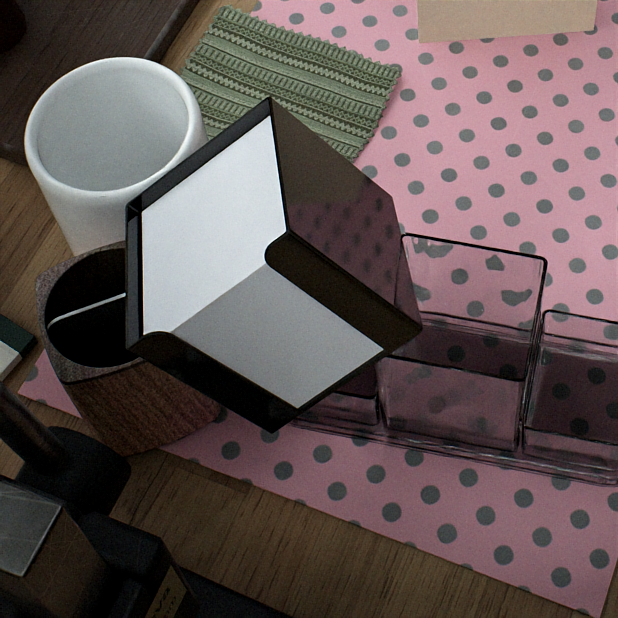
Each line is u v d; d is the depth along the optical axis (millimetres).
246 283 566
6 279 758
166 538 672
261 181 599
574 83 844
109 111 719
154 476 691
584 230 780
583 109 832
